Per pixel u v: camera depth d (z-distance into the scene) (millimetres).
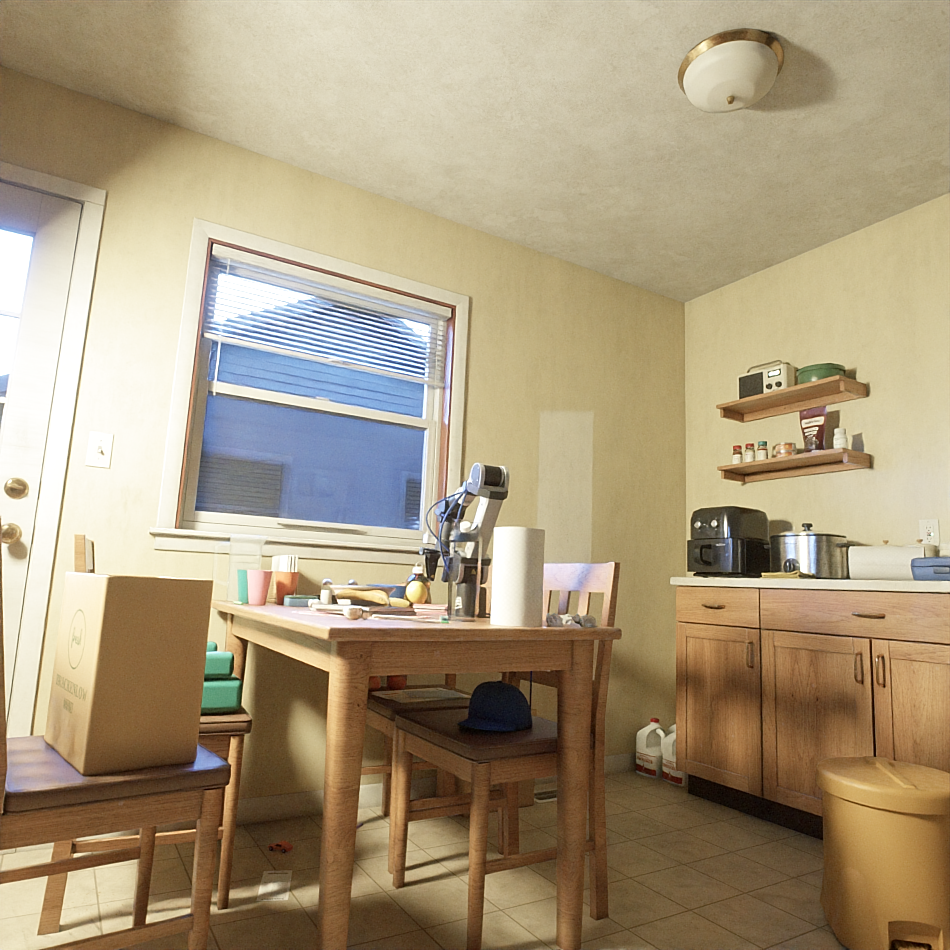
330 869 1313
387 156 2603
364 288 2787
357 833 2274
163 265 2386
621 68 2106
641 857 2169
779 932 1706
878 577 2381
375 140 2510
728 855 2211
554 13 1912
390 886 1886
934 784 1667
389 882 1911
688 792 2892
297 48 2080
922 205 2741
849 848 1682
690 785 2887
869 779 1696
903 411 2714
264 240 2576
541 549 1642
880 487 2758
